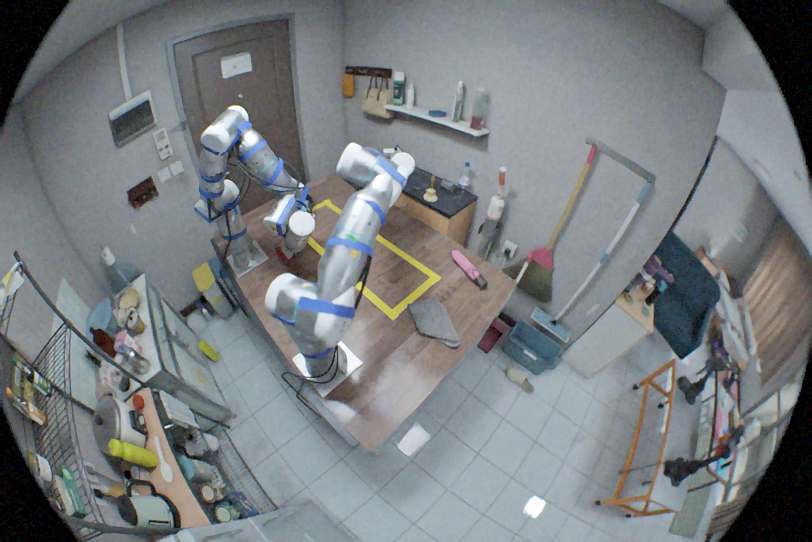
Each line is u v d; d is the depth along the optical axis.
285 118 1.678
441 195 1.553
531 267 1.496
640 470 0.957
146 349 0.790
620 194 0.926
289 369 0.856
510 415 1.470
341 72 1.753
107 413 0.400
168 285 1.558
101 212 0.866
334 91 1.831
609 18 0.475
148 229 1.242
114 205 0.941
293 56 1.379
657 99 0.546
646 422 1.235
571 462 1.175
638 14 0.350
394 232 1.396
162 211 1.284
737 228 1.595
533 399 1.538
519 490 1.101
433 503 1.087
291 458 1.220
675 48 0.317
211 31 0.842
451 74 1.230
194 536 0.204
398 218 1.483
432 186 1.458
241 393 1.460
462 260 1.207
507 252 1.585
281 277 0.597
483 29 0.931
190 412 0.847
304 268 1.191
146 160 1.018
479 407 1.520
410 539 0.919
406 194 1.572
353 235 0.580
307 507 0.891
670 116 0.536
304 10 1.168
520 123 1.138
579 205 1.132
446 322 1.010
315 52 1.479
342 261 0.570
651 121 0.627
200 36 0.817
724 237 1.813
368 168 0.626
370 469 1.230
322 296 0.556
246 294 1.064
